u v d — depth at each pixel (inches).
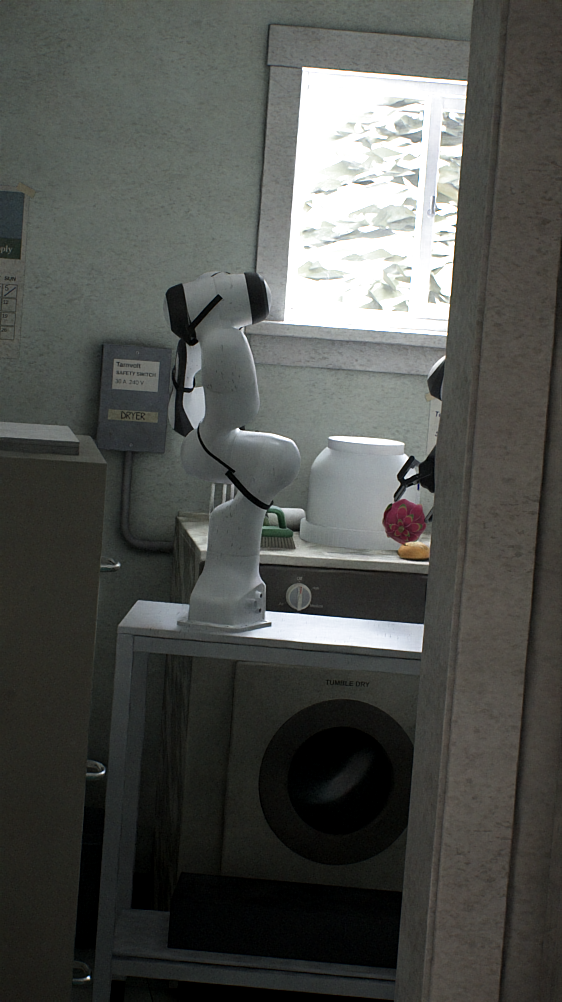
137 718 227.58
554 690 112.51
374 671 212.36
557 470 111.55
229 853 232.85
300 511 250.64
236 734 231.86
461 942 112.57
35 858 157.13
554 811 113.06
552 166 109.64
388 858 234.66
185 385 223.47
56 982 158.05
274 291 257.15
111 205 254.93
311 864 233.86
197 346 220.15
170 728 248.27
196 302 212.15
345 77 260.36
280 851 233.40
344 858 233.99
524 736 112.56
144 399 253.68
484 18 112.43
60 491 155.08
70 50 252.95
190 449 218.05
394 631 221.61
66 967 158.03
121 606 259.03
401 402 260.36
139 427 253.90
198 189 255.79
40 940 157.67
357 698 232.83
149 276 256.07
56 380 256.00
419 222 263.96
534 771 112.77
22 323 255.05
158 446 254.31
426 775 114.91
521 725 112.00
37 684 156.08
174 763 242.46
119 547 258.42
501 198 109.52
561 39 109.14
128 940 219.54
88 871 247.70
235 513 217.07
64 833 157.19
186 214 255.90
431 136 262.11
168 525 258.78
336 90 261.60
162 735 255.82
